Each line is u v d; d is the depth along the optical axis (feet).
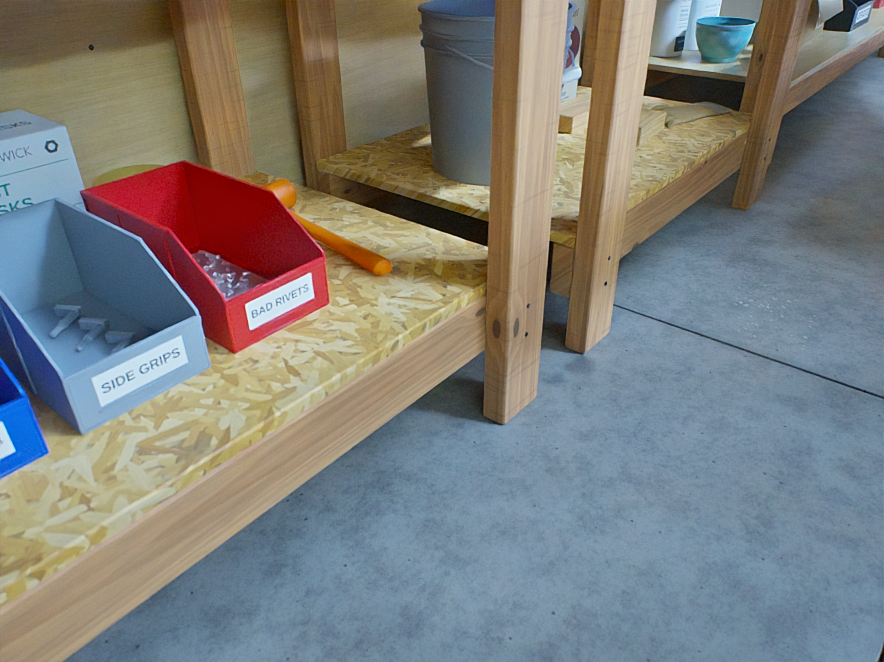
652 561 2.542
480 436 3.141
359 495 2.840
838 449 3.040
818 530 2.656
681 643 2.263
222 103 3.783
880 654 2.309
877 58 10.070
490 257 2.799
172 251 2.418
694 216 5.243
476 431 3.171
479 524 2.702
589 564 2.534
